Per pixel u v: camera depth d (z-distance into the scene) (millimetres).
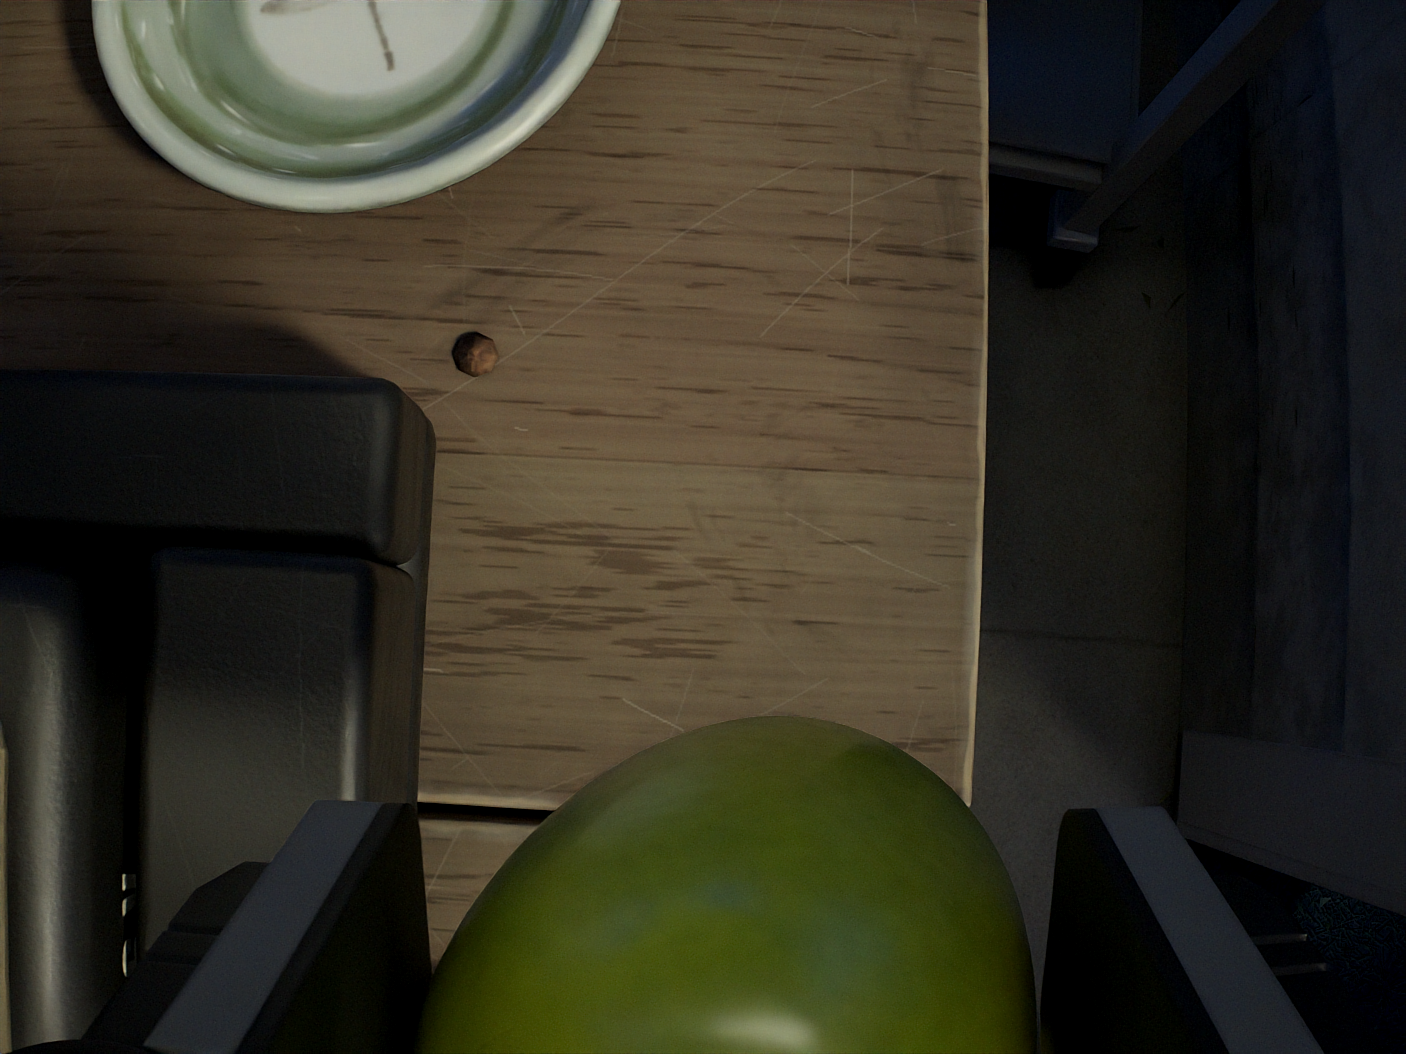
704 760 101
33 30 253
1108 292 1153
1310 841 852
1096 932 89
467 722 246
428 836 244
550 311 251
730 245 253
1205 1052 66
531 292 251
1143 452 1144
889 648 248
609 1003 83
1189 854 90
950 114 256
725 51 256
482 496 248
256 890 85
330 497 207
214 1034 68
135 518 206
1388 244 792
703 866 88
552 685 246
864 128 255
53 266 249
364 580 197
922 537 250
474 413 249
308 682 195
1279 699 936
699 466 250
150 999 78
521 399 250
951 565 250
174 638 195
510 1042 85
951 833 99
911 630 249
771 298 252
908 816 97
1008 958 93
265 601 196
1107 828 94
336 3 244
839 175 254
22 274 249
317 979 76
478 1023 88
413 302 251
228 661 195
